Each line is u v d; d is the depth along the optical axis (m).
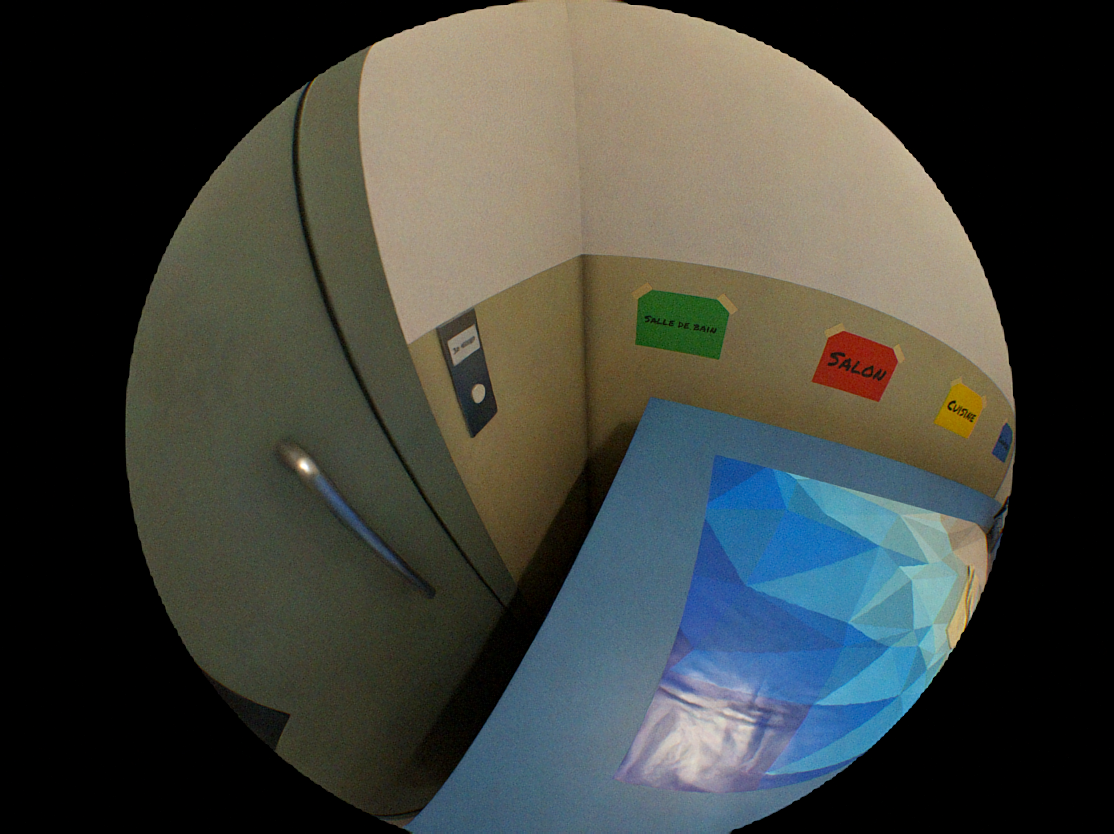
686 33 0.181
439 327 0.336
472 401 0.431
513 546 0.690
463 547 0.444
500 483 0.572
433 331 0.334
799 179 0.361
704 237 0.530
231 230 0.089
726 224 0.493
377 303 0.227
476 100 0.234
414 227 0.259
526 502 0.704
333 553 0.238
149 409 0.062
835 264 0.435
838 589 0.338
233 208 0.080
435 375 0.357
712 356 0.696
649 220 0.551
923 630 0.209
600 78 0.350
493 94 0.248
